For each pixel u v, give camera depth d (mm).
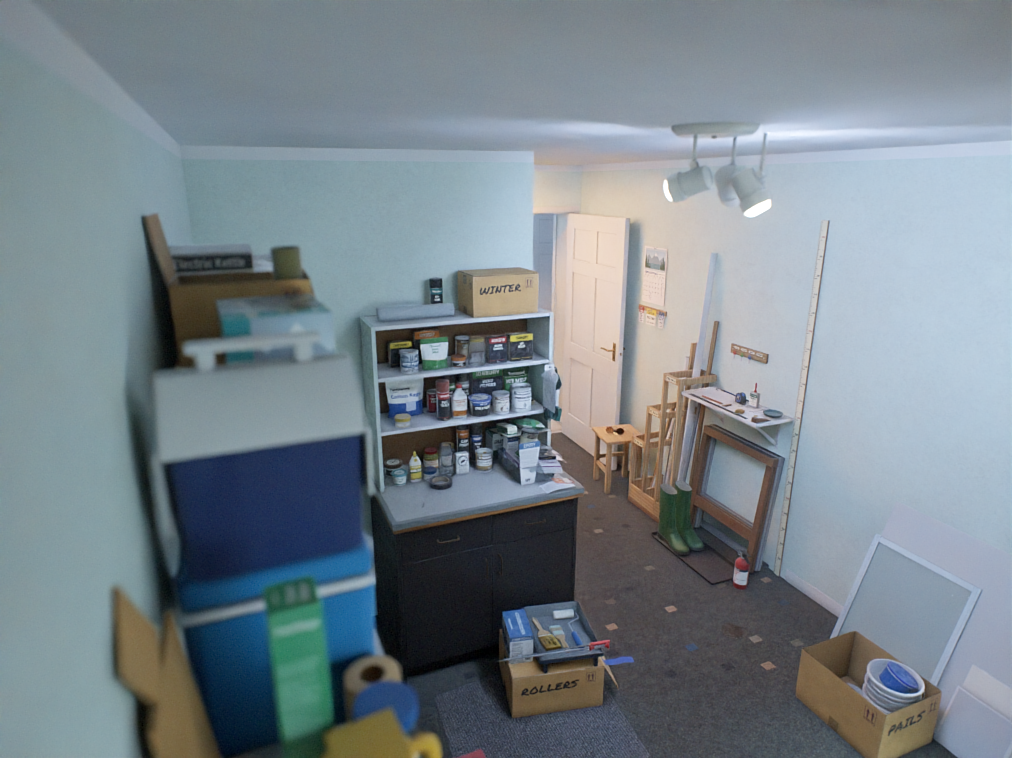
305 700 739
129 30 684
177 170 2310
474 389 3309
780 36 723
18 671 369
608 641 2903
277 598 723
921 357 2962
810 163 3401
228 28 677
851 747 2732
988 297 2671
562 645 2935
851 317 3276
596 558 4119
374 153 2941
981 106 1392
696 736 2789
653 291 4783
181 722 709
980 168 2645
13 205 458
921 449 3011
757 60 863
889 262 3055
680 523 4312
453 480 3203
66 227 603
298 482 847
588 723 2853
